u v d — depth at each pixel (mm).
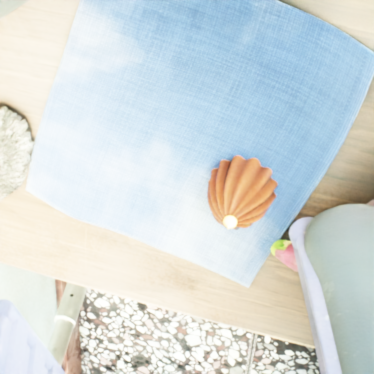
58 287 1474
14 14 324
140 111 331
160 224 363
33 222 389
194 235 360
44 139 354
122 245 379
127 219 366
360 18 281
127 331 1592
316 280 98
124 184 354
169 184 348
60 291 1481
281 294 367
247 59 302
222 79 311
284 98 308
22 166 359
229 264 363
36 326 1427
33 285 1371
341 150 314
